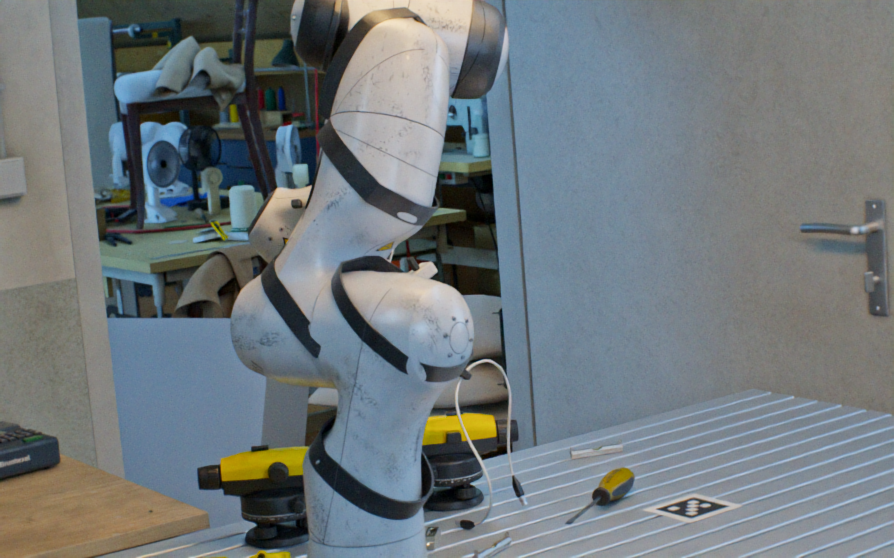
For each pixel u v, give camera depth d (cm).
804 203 312.4
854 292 306.4
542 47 360.1
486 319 429.7
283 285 168.4
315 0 178.2
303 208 217.2
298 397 402.1
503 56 182.0
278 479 227.2
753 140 319.6
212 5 989.6
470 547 223.1
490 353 422.7
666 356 345.6
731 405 284.8
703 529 222.3
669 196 338.4
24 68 305.9
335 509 167.2
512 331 389.1
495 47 180.1
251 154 628.6
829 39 302.2
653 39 335.4
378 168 167.1
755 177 320.6
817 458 249.6
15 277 307.9
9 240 306.7
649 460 256.6
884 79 294.3
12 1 303.6
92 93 812.8
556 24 355.8
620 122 345.8
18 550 239.9
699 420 277.1
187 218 605.2
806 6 305.0
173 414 396.2
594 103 350.7
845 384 311.0
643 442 266.8
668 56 333.0
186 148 681.3
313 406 680.6
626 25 340.4
